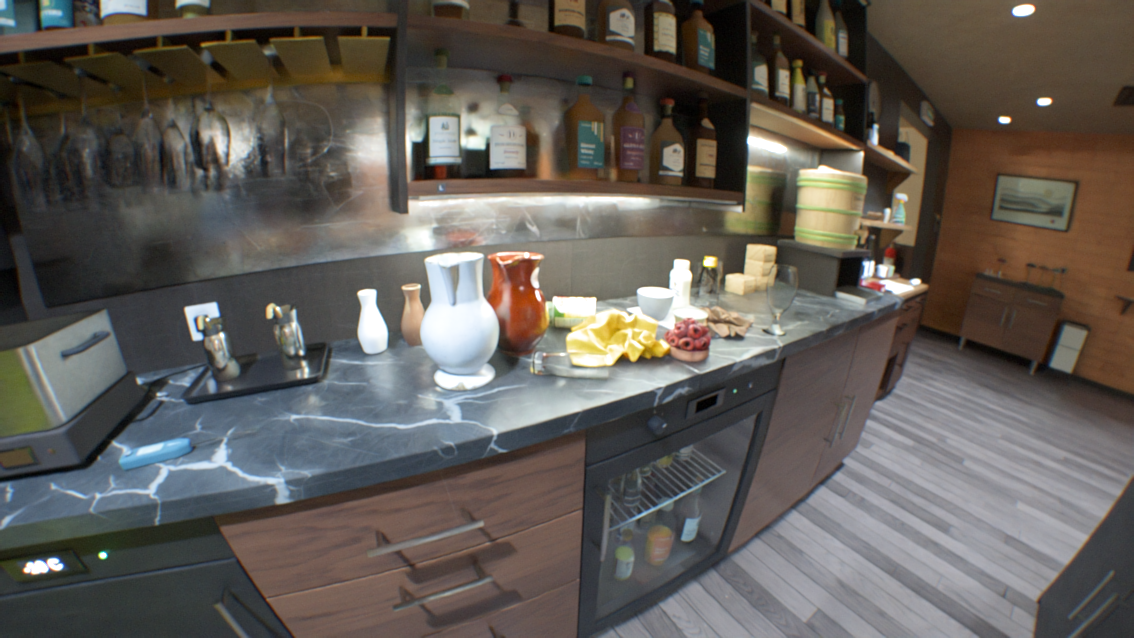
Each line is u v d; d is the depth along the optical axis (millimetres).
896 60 1893
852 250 1320
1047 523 1018
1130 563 416
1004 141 2512
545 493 637
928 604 881
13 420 263
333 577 482
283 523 424
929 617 837
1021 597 779
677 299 1104
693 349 786
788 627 939
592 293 1192
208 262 660
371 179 797
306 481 419
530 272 757
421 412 583
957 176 3044
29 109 360
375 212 824
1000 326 2677
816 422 1182
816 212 1338
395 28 545
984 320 2822
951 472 1480
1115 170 1705
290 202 721
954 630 766
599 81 941
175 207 590
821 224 1335
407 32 569
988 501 1237
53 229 451
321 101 686
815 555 1195
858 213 1277
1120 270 1798
